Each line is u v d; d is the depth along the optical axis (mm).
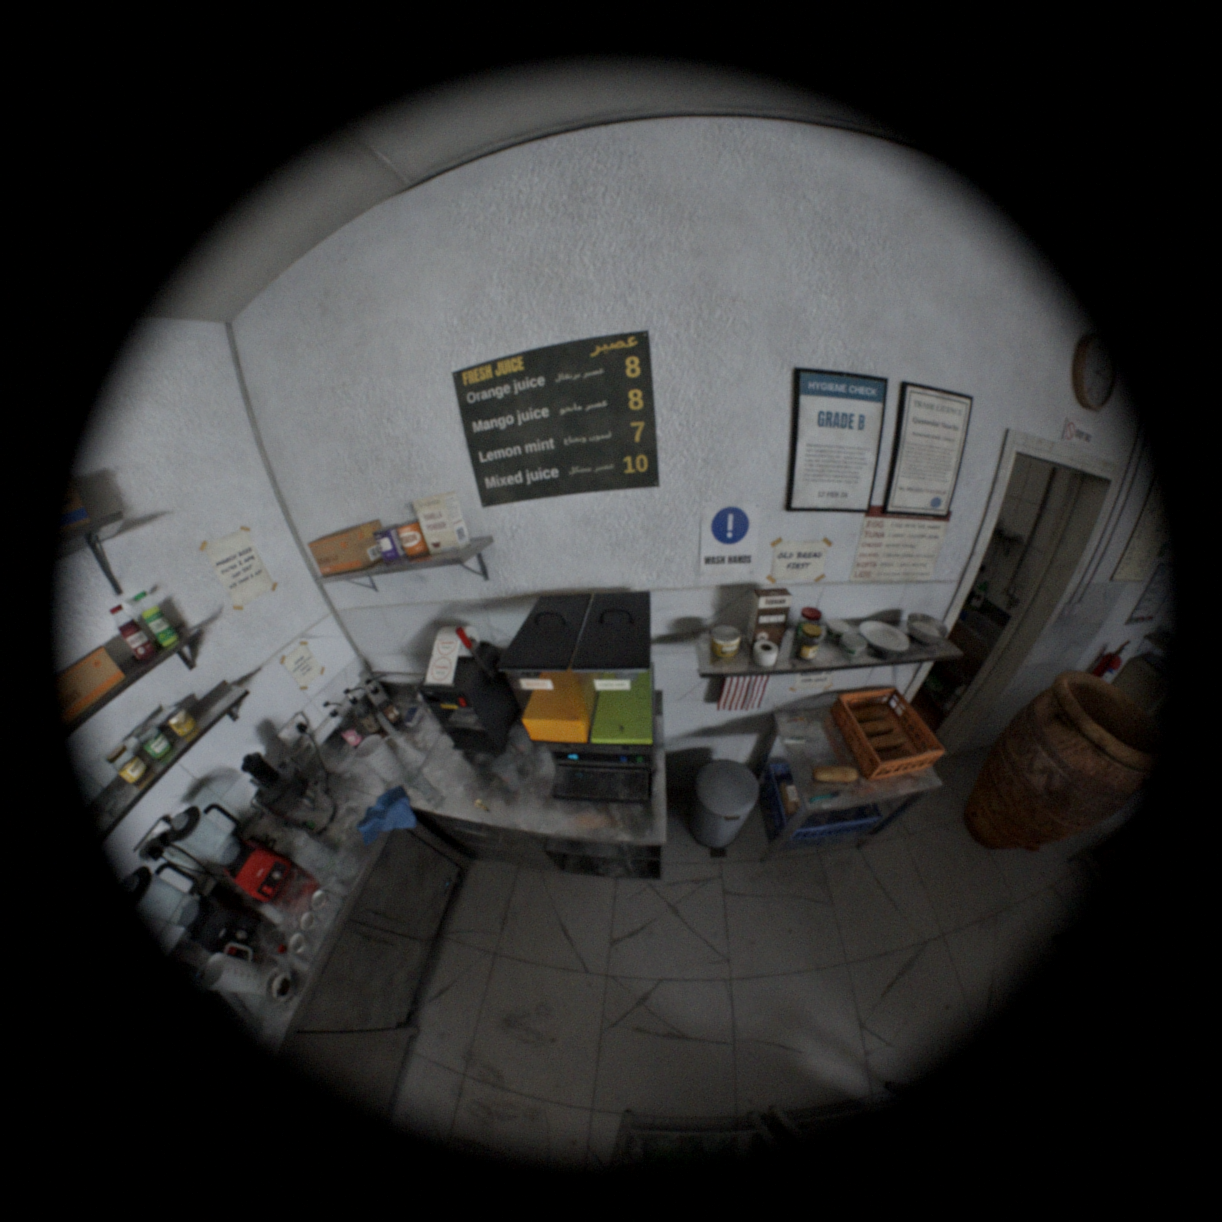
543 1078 584
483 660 1164
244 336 588
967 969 560
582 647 780
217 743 681
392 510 1005
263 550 930
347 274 536
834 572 978
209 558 698
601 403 777
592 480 904
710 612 1122
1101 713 620
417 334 672
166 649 485
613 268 570
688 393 743
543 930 1176
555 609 974
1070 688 758
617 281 590
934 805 1322
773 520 912
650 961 1024
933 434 658
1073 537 723
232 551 790
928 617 937
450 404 796
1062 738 629
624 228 504
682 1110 454
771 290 555
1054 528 824
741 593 1067
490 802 1022
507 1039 718
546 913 1253
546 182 429
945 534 825
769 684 1212
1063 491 903
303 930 527
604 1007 856
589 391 761
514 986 932
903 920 886
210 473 658
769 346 641
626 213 479
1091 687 664
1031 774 730
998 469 652
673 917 1196
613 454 855
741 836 1516
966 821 1137
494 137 319
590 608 955
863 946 860
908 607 1008
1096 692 643
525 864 1357
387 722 1404
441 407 801
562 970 1006
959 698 1570
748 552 977
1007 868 828
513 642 832
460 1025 746
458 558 853
